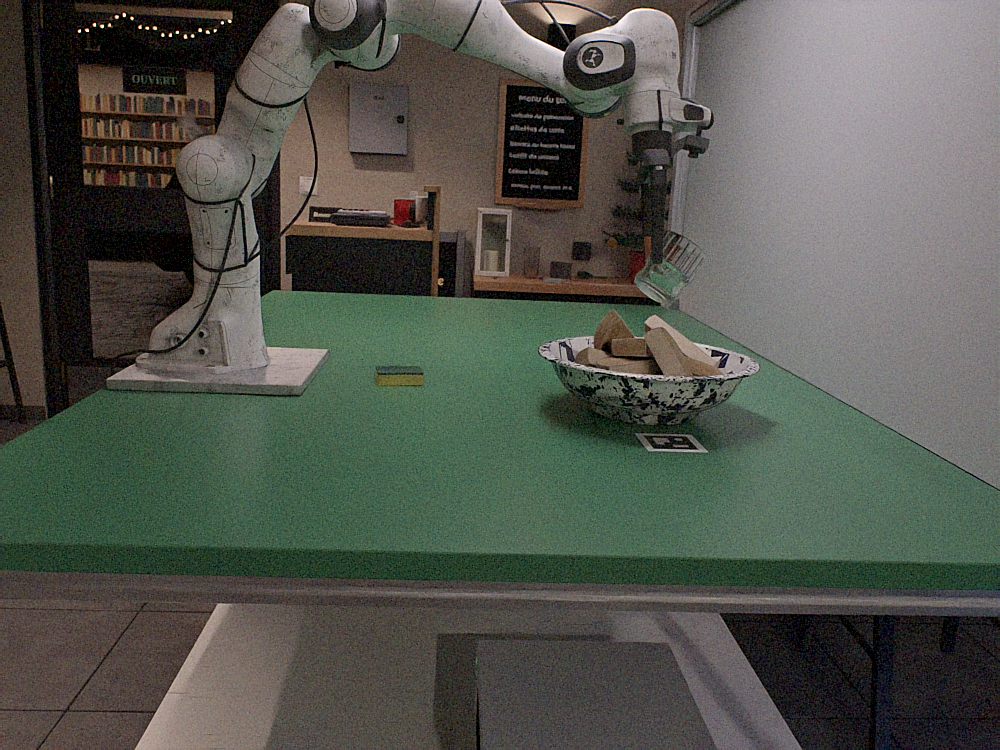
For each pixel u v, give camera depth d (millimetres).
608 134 3920
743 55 2114
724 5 2239
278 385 1365
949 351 1195
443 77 3826
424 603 836
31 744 1777
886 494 1039
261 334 1492
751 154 2033
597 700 1422
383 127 3794
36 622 2256
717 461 1138
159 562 802
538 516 916
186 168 1314
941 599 875
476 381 1535
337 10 1269
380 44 1349
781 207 1834
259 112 1371
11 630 2210
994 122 1110
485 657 1536
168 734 1481
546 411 1352
